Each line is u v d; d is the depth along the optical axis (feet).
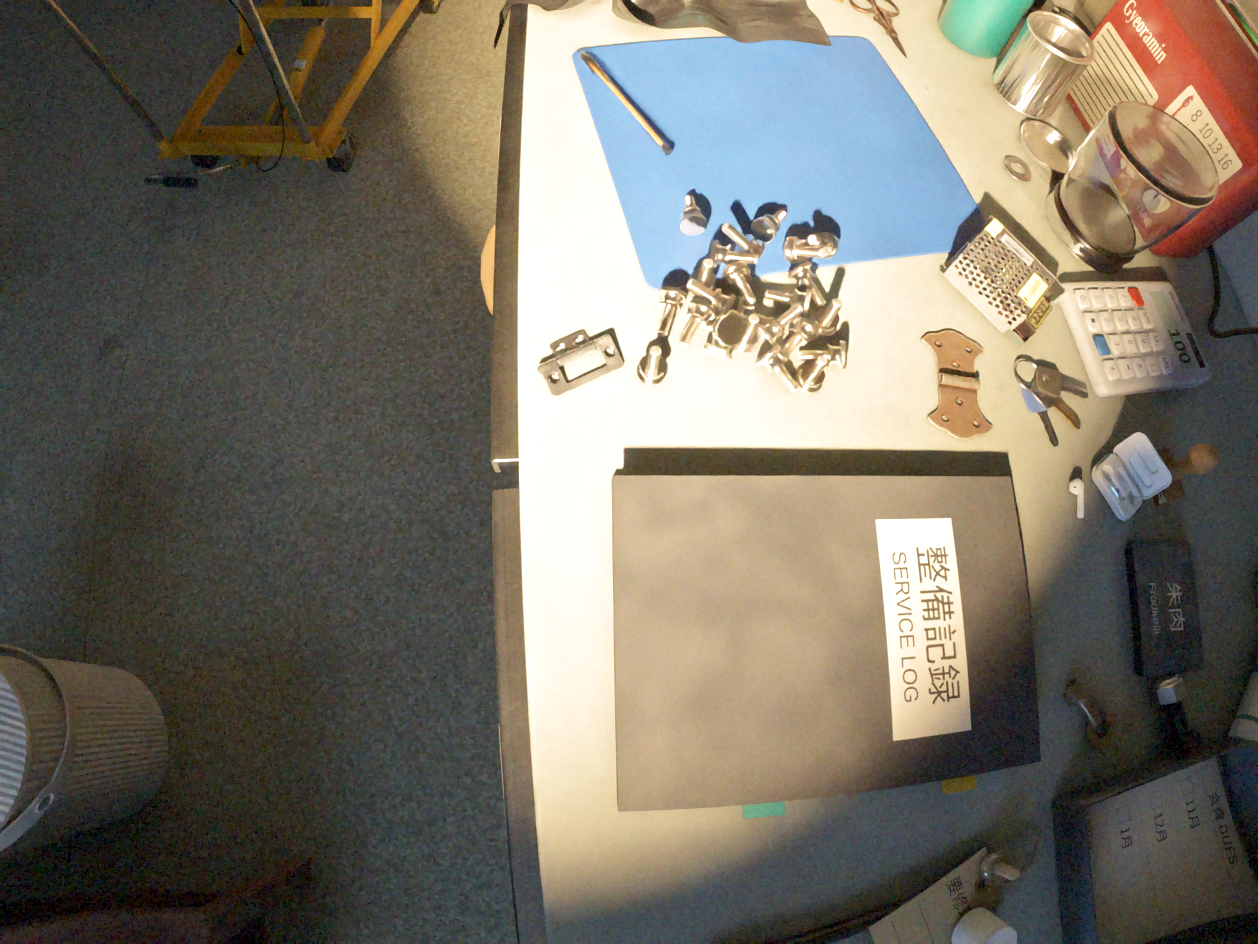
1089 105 1.727
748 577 1.197
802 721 1.127
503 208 1.604
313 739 3.196
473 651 3.422
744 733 1.114
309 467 3.636
